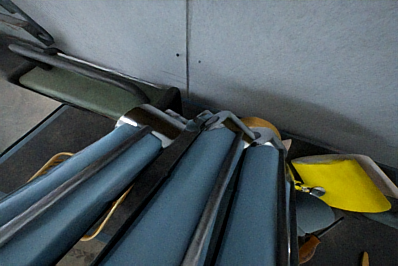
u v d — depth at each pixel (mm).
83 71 142
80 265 901
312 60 184
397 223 212
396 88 182
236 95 339
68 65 143
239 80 278
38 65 181
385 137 296
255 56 209
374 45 144
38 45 466
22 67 185
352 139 354
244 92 314
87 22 265
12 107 413
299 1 131
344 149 433
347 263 247
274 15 149
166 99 183
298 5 134
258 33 174
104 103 178
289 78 228
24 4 278
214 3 158
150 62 327
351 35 143
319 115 301
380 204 194
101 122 317
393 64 155
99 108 177
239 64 236
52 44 419
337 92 222
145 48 282
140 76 426
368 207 196
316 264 242
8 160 269
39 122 402
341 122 298
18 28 335
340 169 216
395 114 225
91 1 214
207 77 307
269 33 169
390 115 231
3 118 398
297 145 335
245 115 440
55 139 293
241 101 360
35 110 416
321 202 50
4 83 444
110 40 297
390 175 323
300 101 276
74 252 924
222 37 197
